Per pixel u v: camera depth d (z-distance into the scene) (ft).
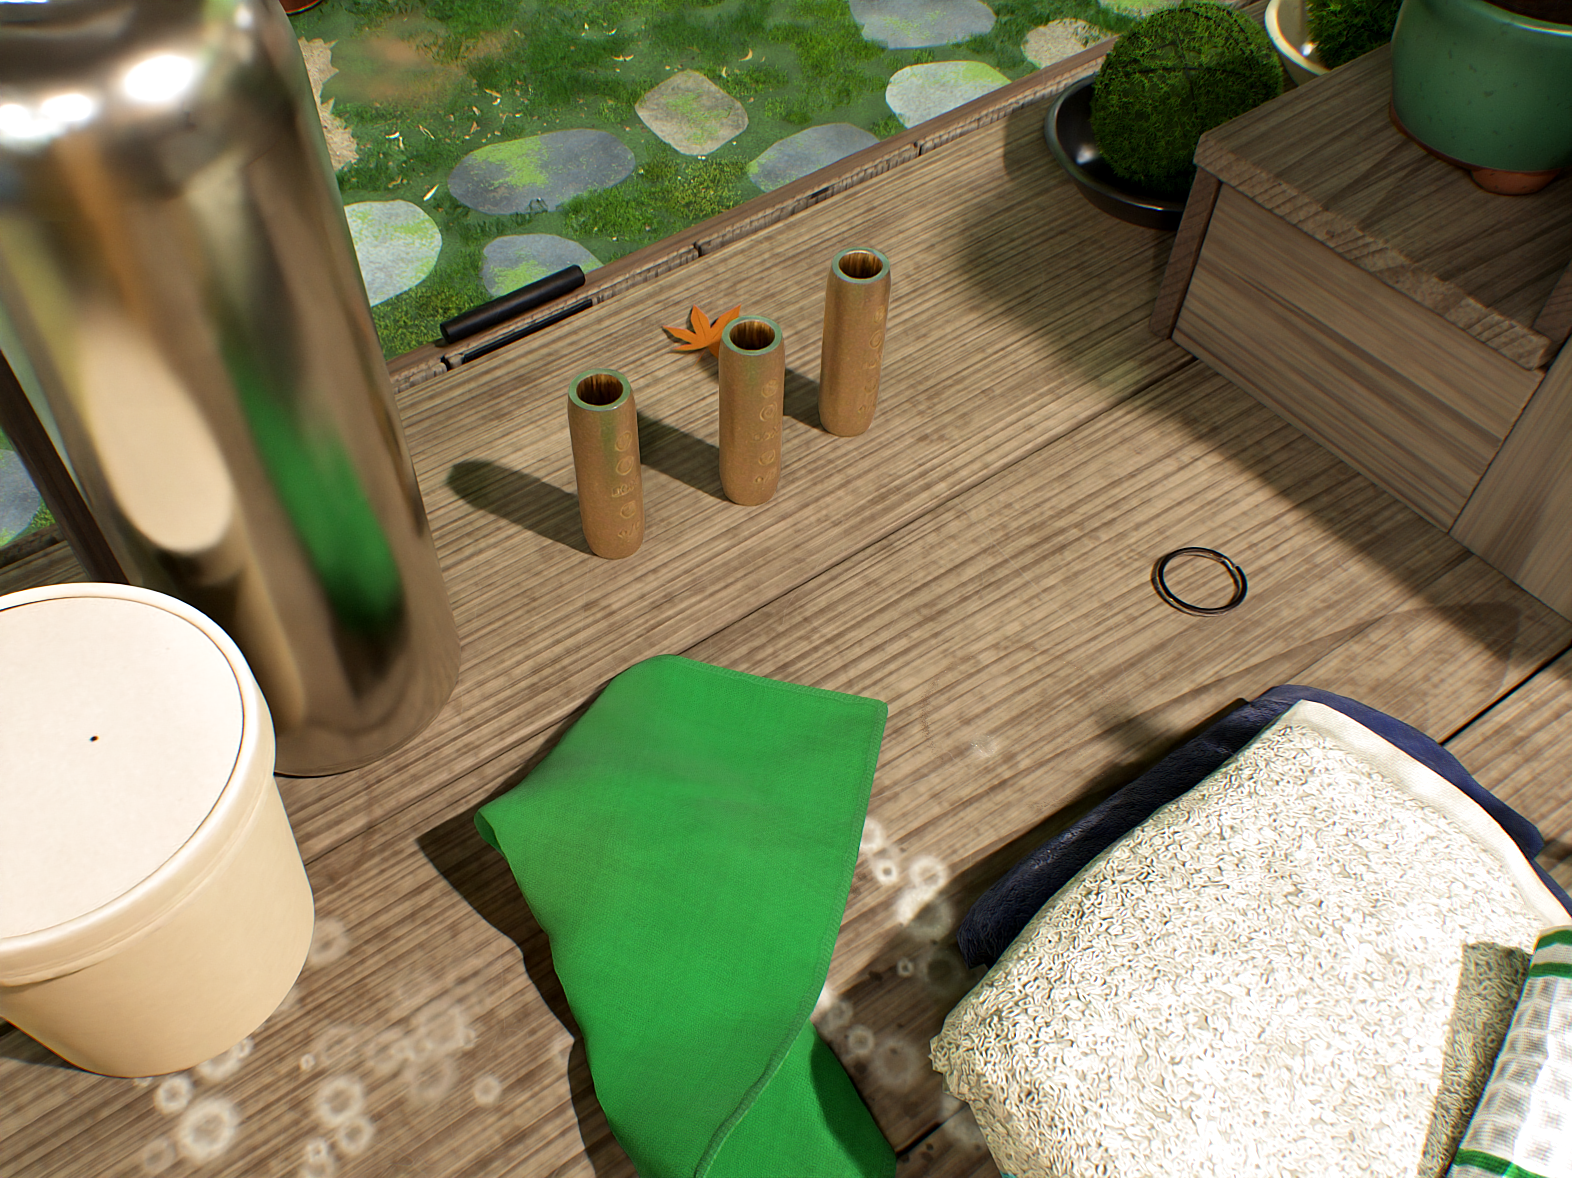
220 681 1.085
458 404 1.745
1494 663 1.476
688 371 1.776
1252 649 1.492
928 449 1.684
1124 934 1.054
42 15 0.836
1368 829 1.112
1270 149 1.562
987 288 1.865
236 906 1.103
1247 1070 0.995
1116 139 1.881
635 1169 1.172
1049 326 1.816
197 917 1.059
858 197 1.992
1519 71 1.361
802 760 1.398
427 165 6.786
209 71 0.866
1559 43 1.321
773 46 7.397
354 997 1.268
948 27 7.474
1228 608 1.514
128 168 0.859
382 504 1.195
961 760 1.412
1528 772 1.396
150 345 0.955
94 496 1.110
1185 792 1.266
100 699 1.073
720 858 1.271
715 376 1.770
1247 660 1.483
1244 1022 1.007
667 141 6.883
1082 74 2.172
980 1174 1.166
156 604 1.129
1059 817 1.370
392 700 1.355
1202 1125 0.977
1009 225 1.946
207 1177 1.175
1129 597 1.538
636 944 1.242
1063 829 1.362
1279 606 1.527
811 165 6.746
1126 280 1.869
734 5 7.654
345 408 1.096
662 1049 1.194
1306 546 1.579
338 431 1.100
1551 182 1.516
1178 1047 0.998
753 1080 1.134
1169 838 1.124
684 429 1.712
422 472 1.673
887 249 1.920
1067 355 1.781
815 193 1.998
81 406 1.006
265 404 1.030
